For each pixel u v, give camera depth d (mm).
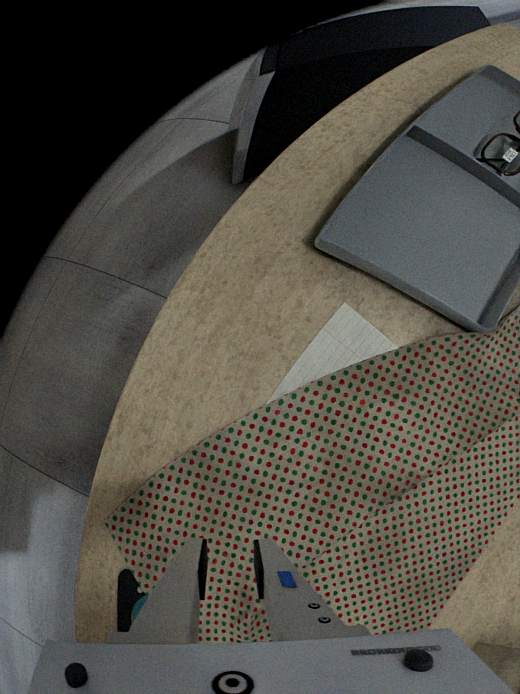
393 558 452
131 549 276
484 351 423
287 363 321
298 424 347
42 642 661
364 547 428
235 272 256
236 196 691
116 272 545
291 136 552
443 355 401
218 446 308
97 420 700
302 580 131
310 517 379
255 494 343
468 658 93
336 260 307
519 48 247
